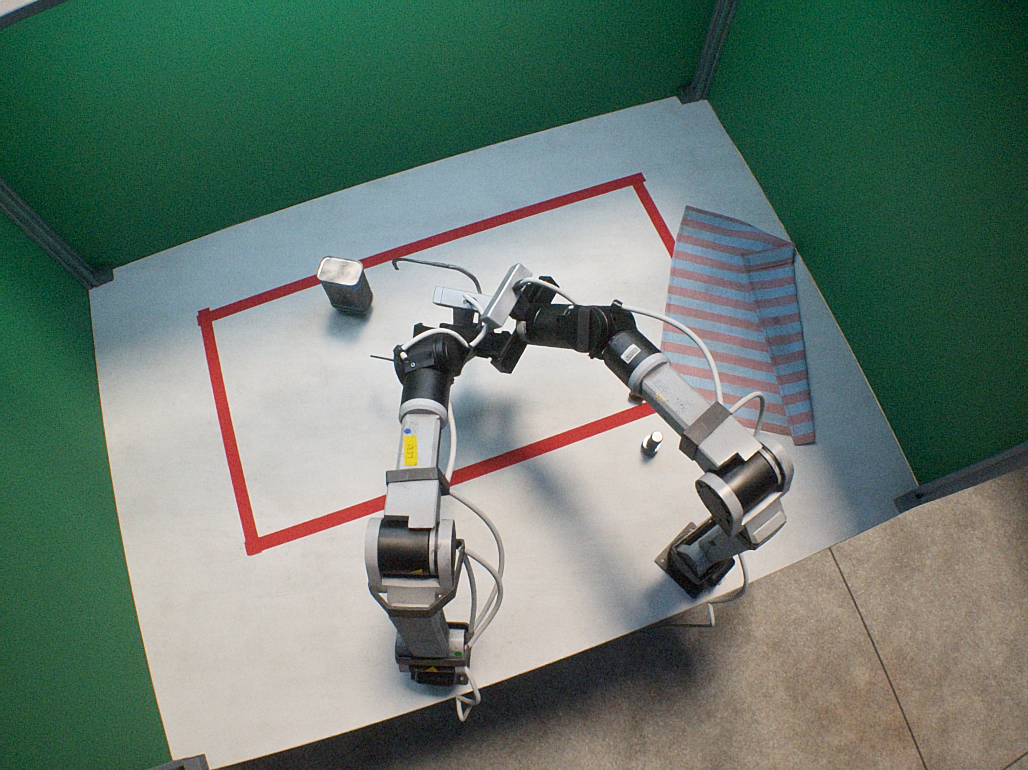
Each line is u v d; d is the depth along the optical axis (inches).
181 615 42.18
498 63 46.71
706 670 72.67
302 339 48.93
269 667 41.13
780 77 45.37
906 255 39.30
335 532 44.17
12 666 27.96
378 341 48.83
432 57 44.16
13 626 29.23
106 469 45.05
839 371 47.82
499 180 53.52
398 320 49.39
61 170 40.40
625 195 52.99
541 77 49.45
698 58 52.94
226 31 36.47
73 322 46.57
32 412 37.66
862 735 69.50
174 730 39.58
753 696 71.53
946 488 40.20
